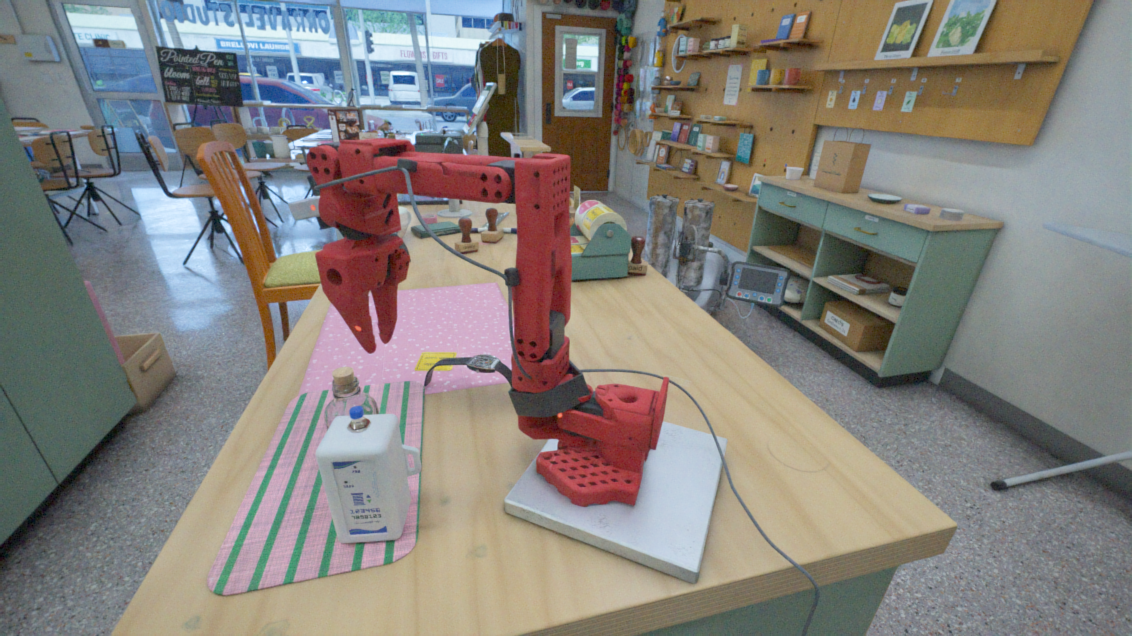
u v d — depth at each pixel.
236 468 0.414
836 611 0.418
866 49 2.488
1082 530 1.548
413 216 1.235
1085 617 1.282
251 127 6.510
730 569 0.342
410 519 0.370
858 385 2.295
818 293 2.660
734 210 3.758
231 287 3.107
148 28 6.134
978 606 1.300
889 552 0.375
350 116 3.698
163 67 5.379
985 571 1.399
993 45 1.921
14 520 1.313
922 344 2.193
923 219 1.974
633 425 0.365
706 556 0.351
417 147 1.926
